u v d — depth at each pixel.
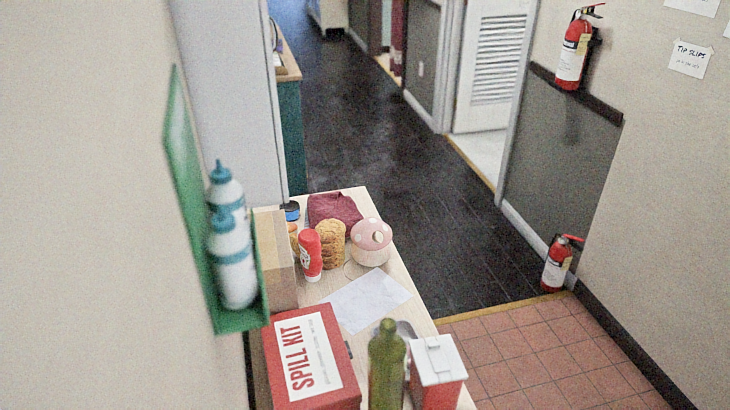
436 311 2.423
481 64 3.719
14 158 0.178
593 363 2.171
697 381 1.861
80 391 0.202
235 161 0.940
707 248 1.729
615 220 2.154
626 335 2.192
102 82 0.311
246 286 0.671
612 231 2.183
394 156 3.701
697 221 1.751
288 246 1.221
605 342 2.266
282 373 0.993
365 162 3.627
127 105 0.369
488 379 2.104
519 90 2.691
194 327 0.509
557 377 2.112
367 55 5.638
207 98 0.858
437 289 2.548
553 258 2.416
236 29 0.807
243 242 0.638
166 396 0.345
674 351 1.947
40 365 0.173
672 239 1.870
